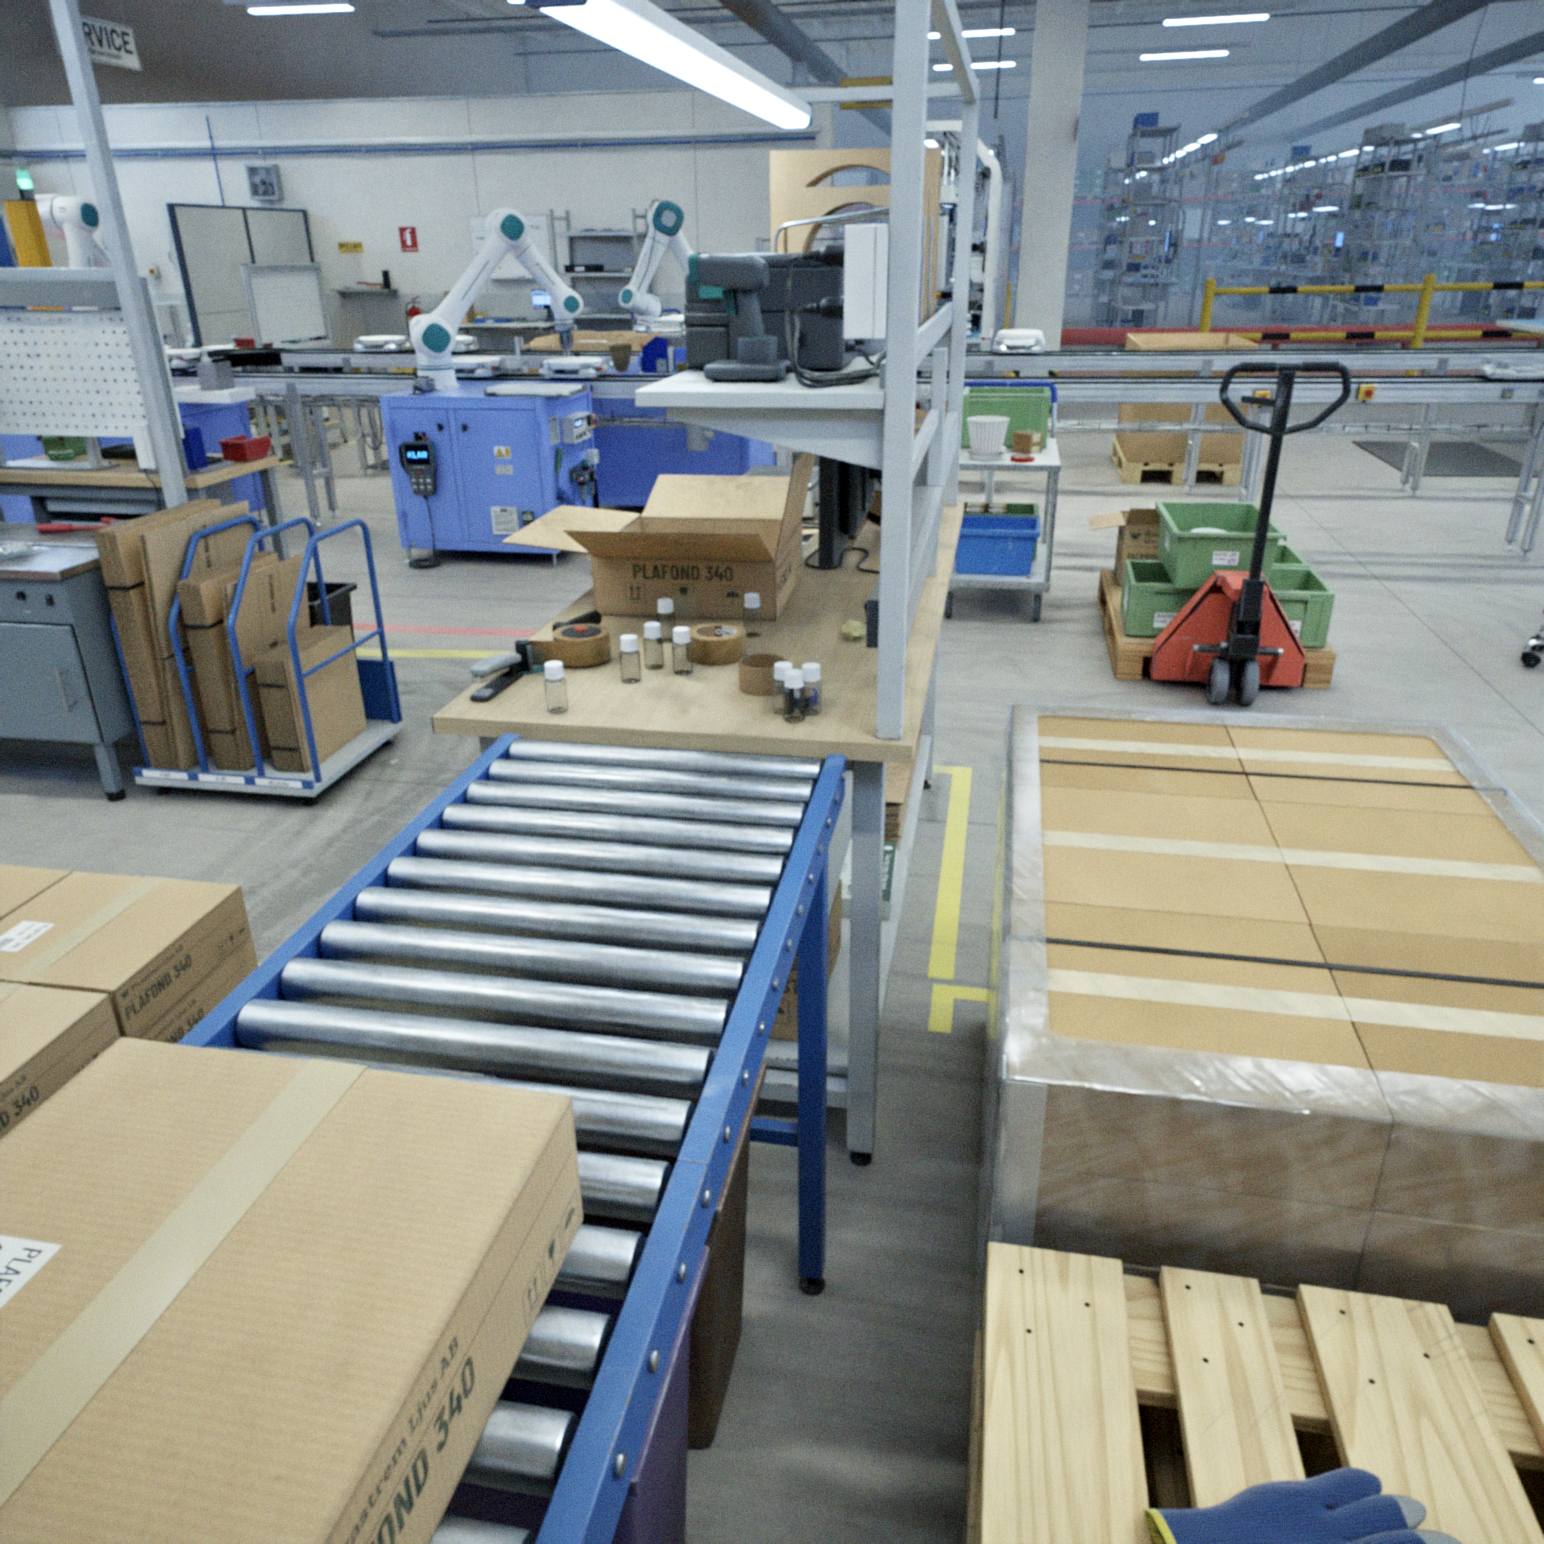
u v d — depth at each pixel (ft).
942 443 8.610
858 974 6.833
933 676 11.970
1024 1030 4.523
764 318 6.195
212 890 8.120
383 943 4.422
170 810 12.293
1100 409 40.176
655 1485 4.385
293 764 12.492
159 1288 2.423
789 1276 6.632
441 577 20.885
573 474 21.827
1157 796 6.406
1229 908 5.327
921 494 8.431
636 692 6.767
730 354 6.308
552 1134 2.831
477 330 43.472
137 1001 7.247
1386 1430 3.700
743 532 9.095
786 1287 6.563
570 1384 2.792
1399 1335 4.012
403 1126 2.850
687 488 9.438
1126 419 28.788
